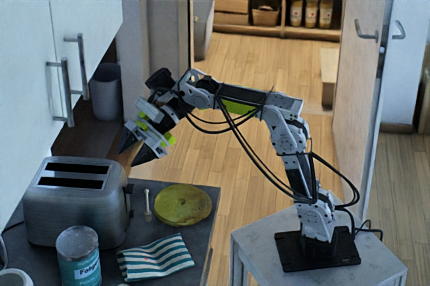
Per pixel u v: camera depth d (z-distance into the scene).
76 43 1.434
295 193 1.689
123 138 1.716
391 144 3.624
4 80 1.097
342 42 3.422
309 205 1.689
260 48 4.495
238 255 1.838
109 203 1.712
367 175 2.792
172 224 1.863
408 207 3.206
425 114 3.648
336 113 3.567
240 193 3.269
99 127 3.708
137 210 1.919
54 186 1.730
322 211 1.693
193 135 3.661
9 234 1.832
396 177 3.392
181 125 3.737
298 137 1.616
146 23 3.571
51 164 1.816
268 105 1.675
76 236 1.648
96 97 3.707
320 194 1.721
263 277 1.717
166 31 3.613
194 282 1.702
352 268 1.745
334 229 1.764
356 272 1.734
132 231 1.849
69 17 1.379
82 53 1.362
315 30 4.586
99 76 3.828
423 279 2.833
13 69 1.128
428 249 2.978
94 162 1.816
